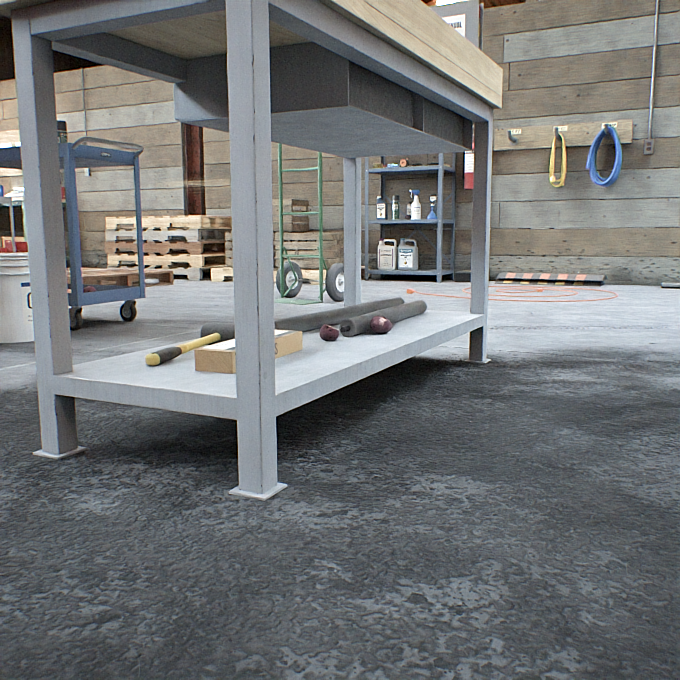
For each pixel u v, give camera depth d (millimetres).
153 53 1573
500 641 767
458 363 2407
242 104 1102
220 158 7713
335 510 1132
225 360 1388
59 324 1388
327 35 1296
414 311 2302
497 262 6484
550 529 1057
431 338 1920
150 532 1051
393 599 856
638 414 1723
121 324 3483
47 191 1342
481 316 2366
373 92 1674
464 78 1968
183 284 6243
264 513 1121
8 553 984
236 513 1122
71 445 1435
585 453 1420
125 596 866
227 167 7686
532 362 2420
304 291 5437
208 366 1406
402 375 2207
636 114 5794
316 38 1316
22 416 1726
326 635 780
